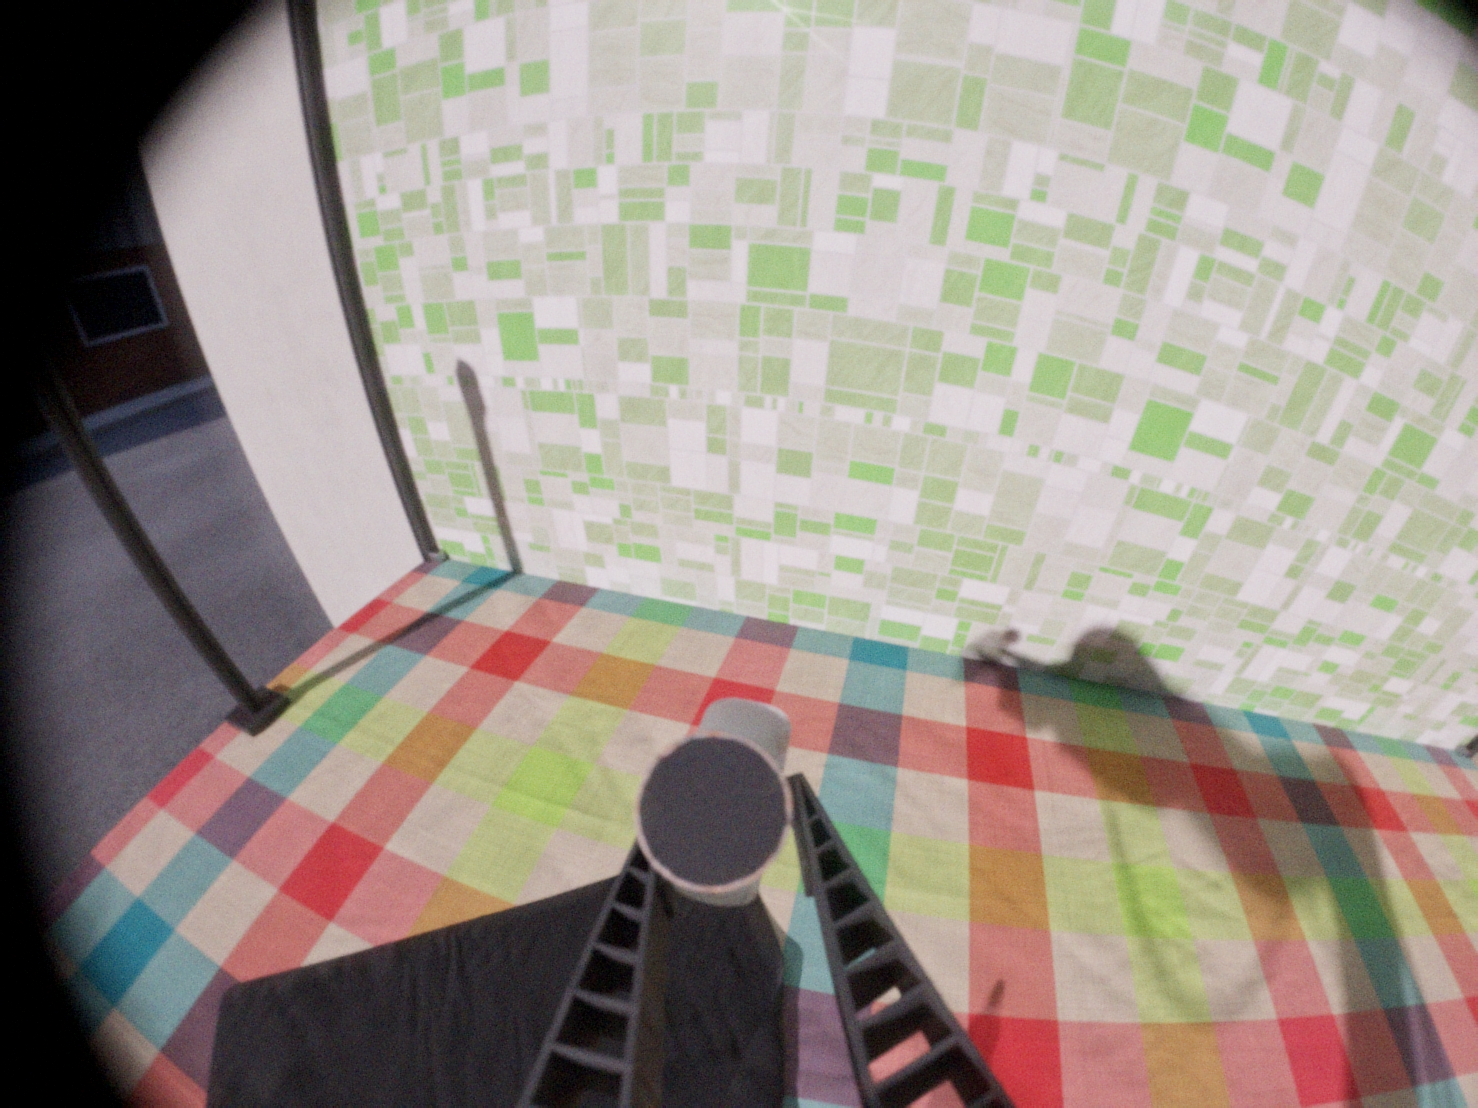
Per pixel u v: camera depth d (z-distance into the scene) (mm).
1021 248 364
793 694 560
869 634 650
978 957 359
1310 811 501
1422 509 417
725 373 467
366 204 362
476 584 633
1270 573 507
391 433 537
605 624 607
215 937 235
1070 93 281
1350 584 493
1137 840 458
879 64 288
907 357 438
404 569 1058
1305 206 289
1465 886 414
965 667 636
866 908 88
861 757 504
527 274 415
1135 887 416
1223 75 247
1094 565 542
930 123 313
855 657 623
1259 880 426
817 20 269
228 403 795
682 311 432
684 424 506
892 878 406
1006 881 414
